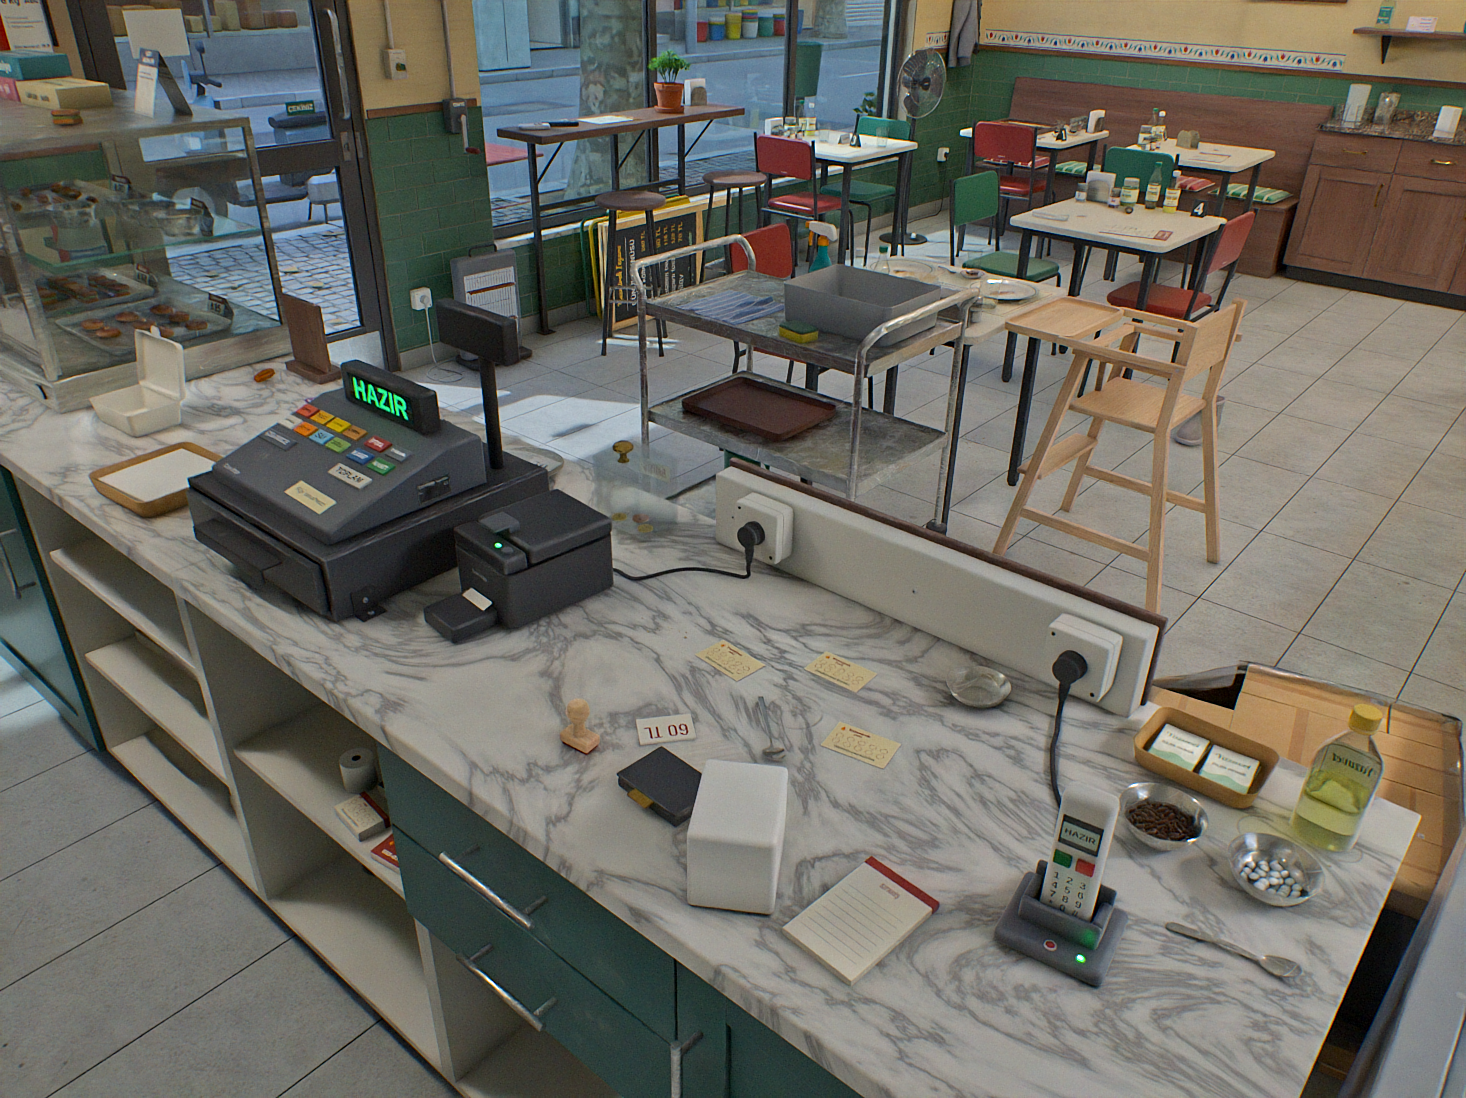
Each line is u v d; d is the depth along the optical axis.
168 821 2.509
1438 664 3.145
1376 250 6.338
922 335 3.008
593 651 1.521
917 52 7.337
